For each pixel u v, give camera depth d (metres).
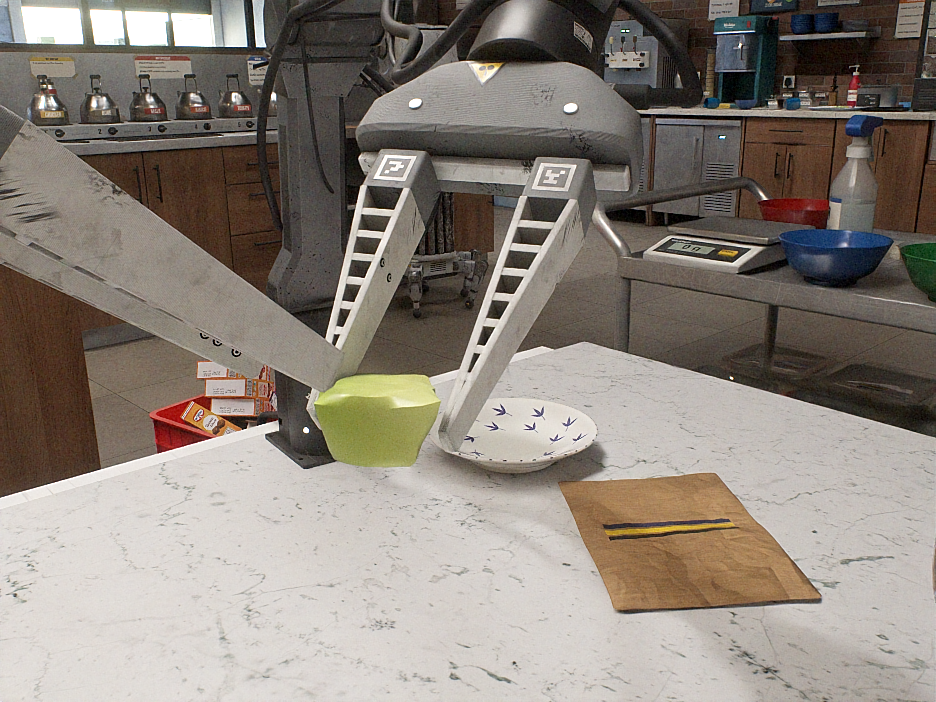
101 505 0.762
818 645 0.564
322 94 0.743
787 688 0.525
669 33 0.411
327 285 0.808
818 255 1.291
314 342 0.265
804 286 1.266
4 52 4.098
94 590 0.636
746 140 6.342
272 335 0.256
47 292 1.778
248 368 0.328
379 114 0.386
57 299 1.794
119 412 3.266
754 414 0.945
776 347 3.933
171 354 3.948
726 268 1.391
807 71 6.679
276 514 0.742
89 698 0.525
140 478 0.813
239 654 0.563
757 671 0.540
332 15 0.666
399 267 0.362
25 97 4.195
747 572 0.630
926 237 1.649
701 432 0.900
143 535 0.711
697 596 0.609
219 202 4.272
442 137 0.374
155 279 0.232
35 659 0.561
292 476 0.812
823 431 0.899
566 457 0.845
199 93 4.413
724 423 0.922
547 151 0.362
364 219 0.364
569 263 0.350
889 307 1.186
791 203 1.764
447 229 4.486
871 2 6.257
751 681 0.532
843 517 0.725
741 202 6.470
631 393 1.012
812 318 4.388
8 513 0.751
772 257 1.446
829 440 0.877
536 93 0.369
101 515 0.745
